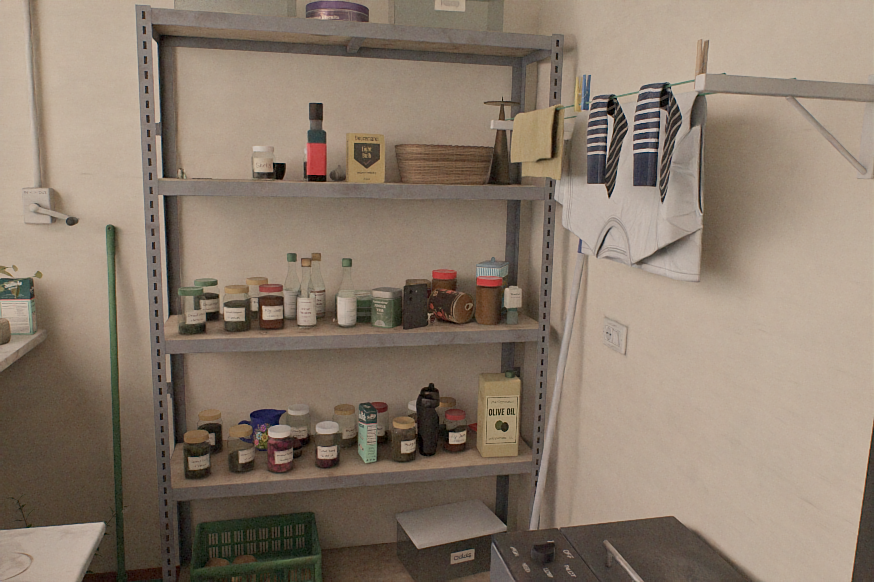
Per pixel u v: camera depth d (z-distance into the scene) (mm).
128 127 2164
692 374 1538
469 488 2644
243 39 2172
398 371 2501
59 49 2084
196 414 2362
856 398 1096
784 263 1250
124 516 2363
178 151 2209
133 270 2238
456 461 2246
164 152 2184
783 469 1260
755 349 1331
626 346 1832
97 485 2325
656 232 1319
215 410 2289
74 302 2213
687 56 1537
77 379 2254
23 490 2273
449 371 2546
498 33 2007
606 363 1946
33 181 2128
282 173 2209
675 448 1609
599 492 2001
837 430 1135
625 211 1481
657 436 1686
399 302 2169
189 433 2084
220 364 2352
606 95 1327
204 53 2179
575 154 1707
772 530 1290
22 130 2098
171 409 2340
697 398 1521
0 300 2086
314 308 2116
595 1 1976
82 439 2289
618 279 1870
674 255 1344
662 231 1296
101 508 2341
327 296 2397
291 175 2302
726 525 1425
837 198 1128
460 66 2369
